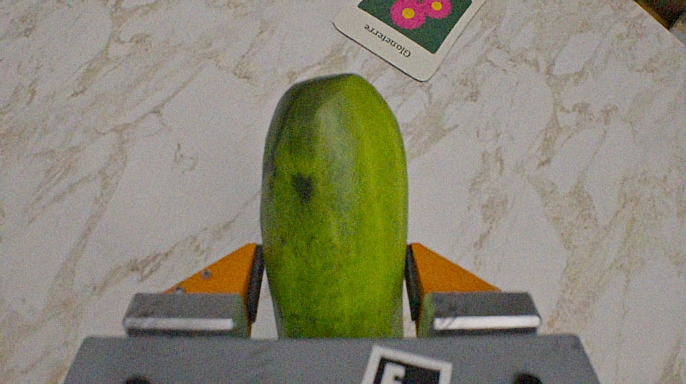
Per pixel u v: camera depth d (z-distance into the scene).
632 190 0.316
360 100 0.130
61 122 0.297
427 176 0.306
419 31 0.335
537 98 0.332
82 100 0.302
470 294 0.127
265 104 0.312
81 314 0.263
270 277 0.143
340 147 0.126
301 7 0.338
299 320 0.138
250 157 0.300
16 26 0.315
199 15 0.329
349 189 0.127
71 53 0.312
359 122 0.128
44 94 0.302
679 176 0.323
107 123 0.299
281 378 0.102
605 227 0.306
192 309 0.121
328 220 0.127
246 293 0.138
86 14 0.322
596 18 0.360
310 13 0.337
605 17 0.361
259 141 0.304
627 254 0.302
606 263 0.298
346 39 0.333
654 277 0.298
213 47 0.322
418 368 0.104
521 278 0.291
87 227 0.278
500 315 0.121
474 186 0.307
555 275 0.293
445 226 0.297
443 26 0.339
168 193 0.289
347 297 0.133
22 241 0.272
